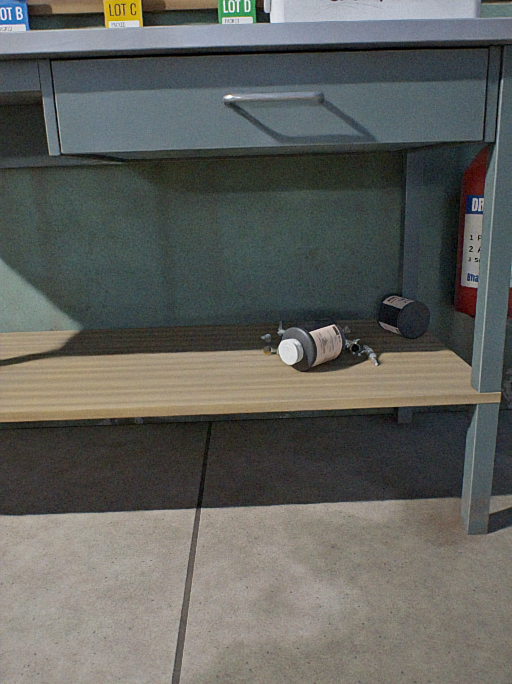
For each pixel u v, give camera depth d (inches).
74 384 44.38
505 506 46.70
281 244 59.92
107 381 44.81
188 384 43.58
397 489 49.80
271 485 51.15
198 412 39.82
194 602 37.28
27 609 37.08
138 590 38.54
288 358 44.68
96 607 37.10
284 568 40.26
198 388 42.68
